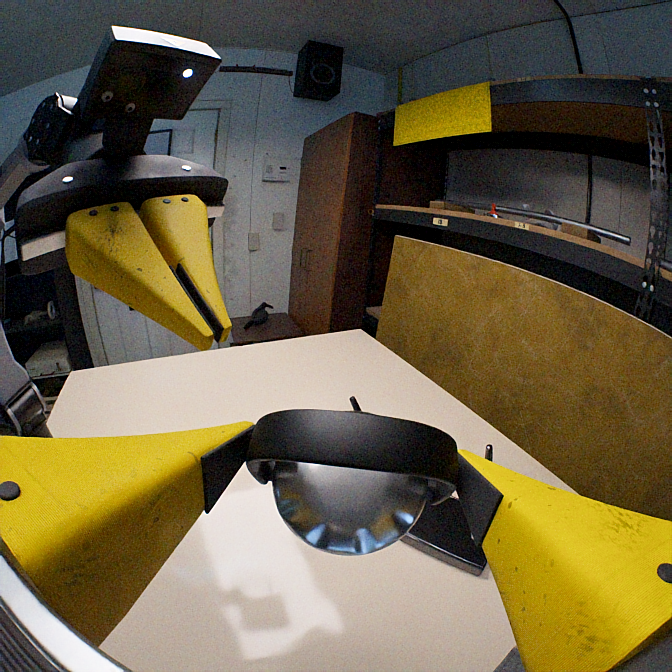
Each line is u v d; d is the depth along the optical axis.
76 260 0.087
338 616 0.223
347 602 0.242
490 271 0.774
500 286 0.747
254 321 1.899
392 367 0.776
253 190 1.757
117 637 0.118
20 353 1.276
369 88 1.698
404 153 1.332
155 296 0.094
